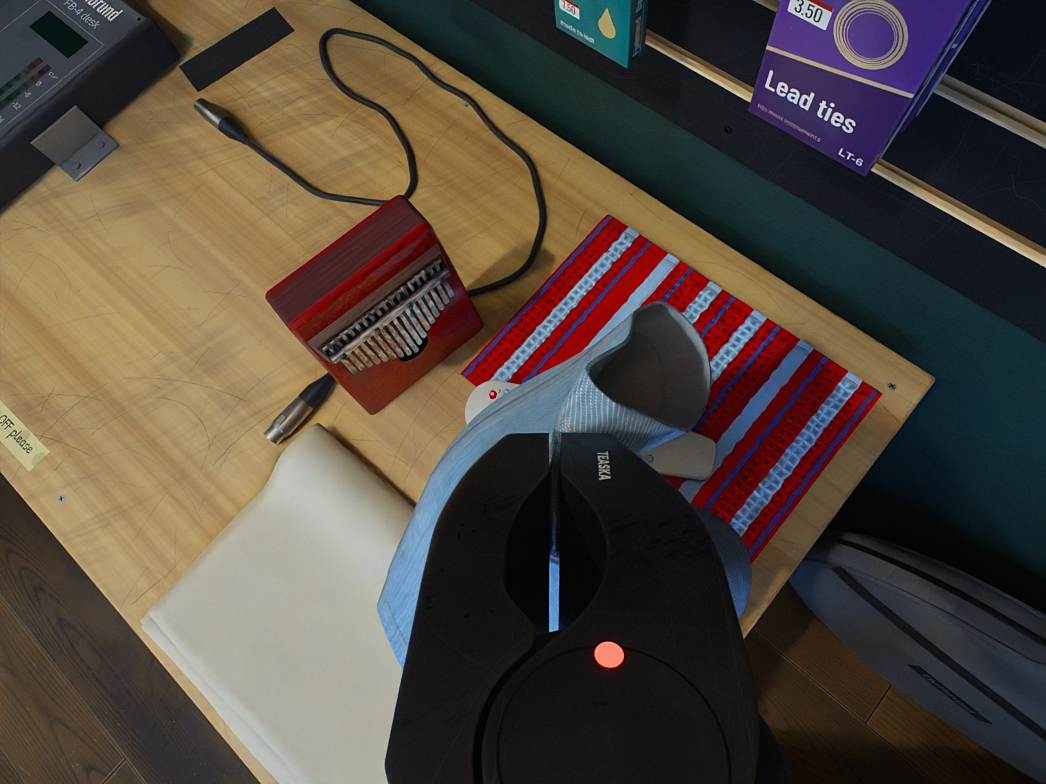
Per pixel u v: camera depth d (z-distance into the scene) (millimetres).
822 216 552
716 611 129
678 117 550
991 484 690
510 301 624
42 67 708
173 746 1278
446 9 703
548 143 679
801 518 536
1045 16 316
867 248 545
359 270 436
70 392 638
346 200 674
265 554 561
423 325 510
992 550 800
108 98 725
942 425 668
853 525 1050
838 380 567
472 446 297
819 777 1160
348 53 744
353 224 669
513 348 605
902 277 543
